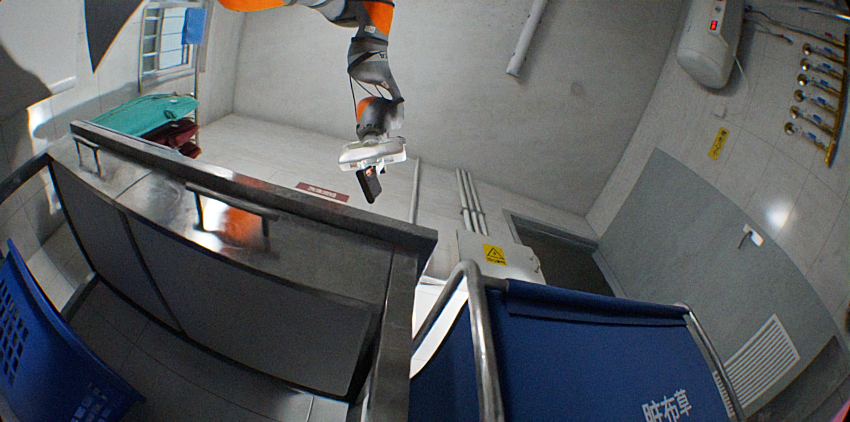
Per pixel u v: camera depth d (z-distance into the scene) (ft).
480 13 4.913
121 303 1.510
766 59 1.516
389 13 2.277
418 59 5.577
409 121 6.406
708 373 0.875
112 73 1.840
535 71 5.564
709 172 3.499
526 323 1.024
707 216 3.168
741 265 2.195
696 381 0.817
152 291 1.256
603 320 1.139
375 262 1.197
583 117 6.072
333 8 2.007
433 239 1.344
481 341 0.821
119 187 0.856
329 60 5.565
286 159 5.033
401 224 1.358
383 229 1.316
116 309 1.422
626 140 6.279
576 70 5.426
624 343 1.036
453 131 6.513
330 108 6.228
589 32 4.837
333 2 1.894
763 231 1.828
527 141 6.556
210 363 1.688
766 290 1.544
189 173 1.157
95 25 0.356
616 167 6.744
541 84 5.725
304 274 1.005
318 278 1.015
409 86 5.933
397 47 5.426
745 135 2.492
